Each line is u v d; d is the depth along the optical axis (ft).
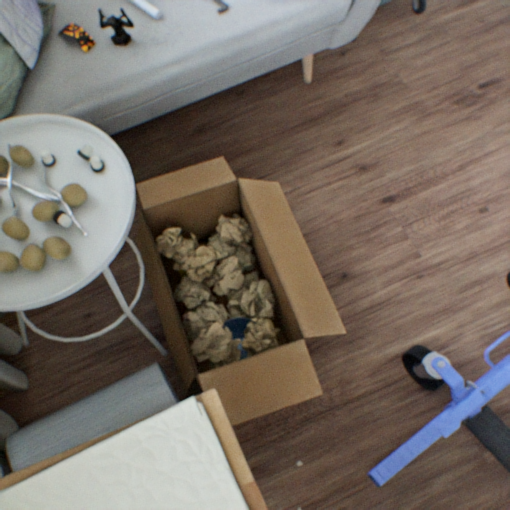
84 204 3.323
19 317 4.354
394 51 5.784
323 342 4.622
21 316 4.174
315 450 4.291
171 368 4.633
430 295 4.711
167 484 2.149
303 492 4.180
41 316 4.909
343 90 5.635
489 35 5.772
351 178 5.221
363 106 5.538
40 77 4.102
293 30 4.298
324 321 3.974
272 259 4.043
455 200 5.047
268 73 5.796
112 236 3.222
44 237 3.255
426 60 5.706
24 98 4.058
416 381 4.413
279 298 4.270
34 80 4.098
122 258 5.073
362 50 5.822
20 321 4.413
